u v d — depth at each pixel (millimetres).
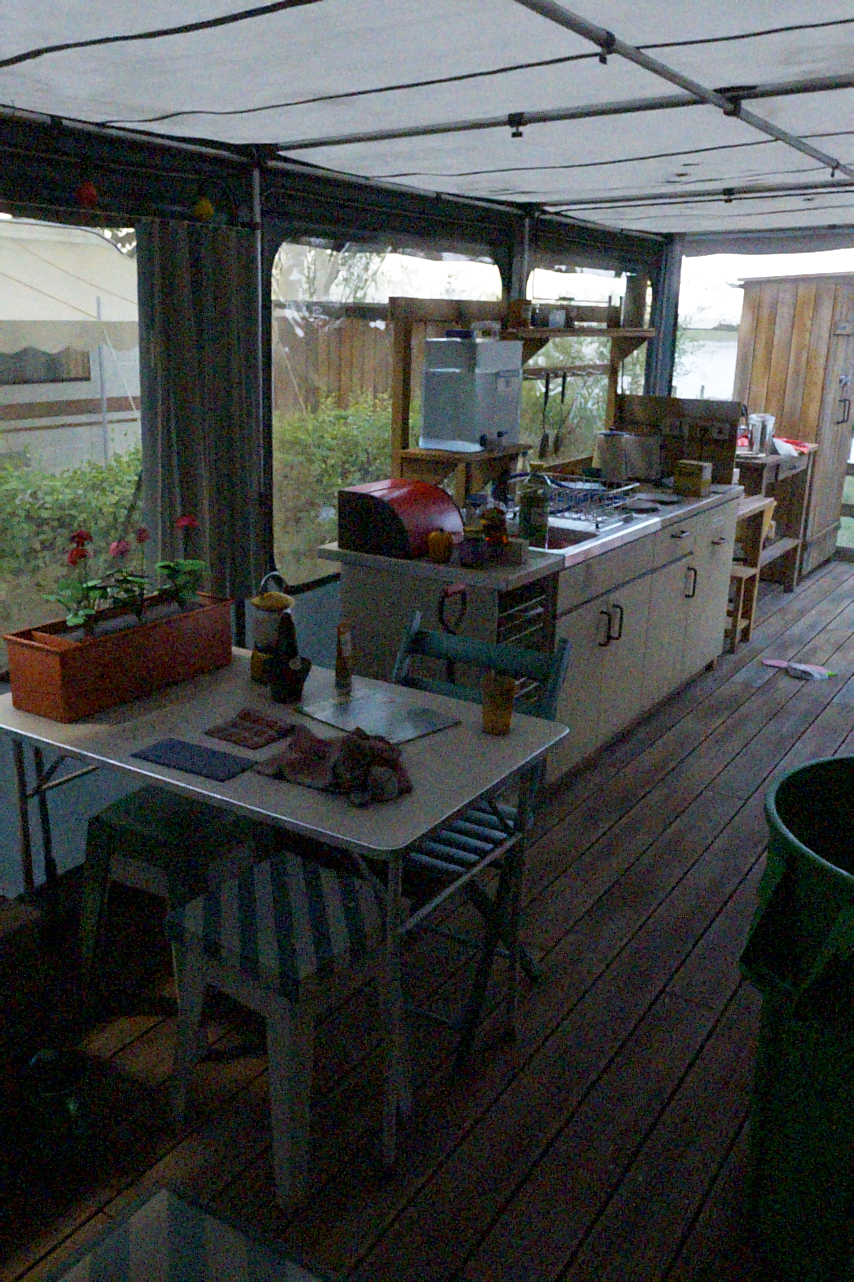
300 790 1938
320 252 18581
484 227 3899
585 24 1590
